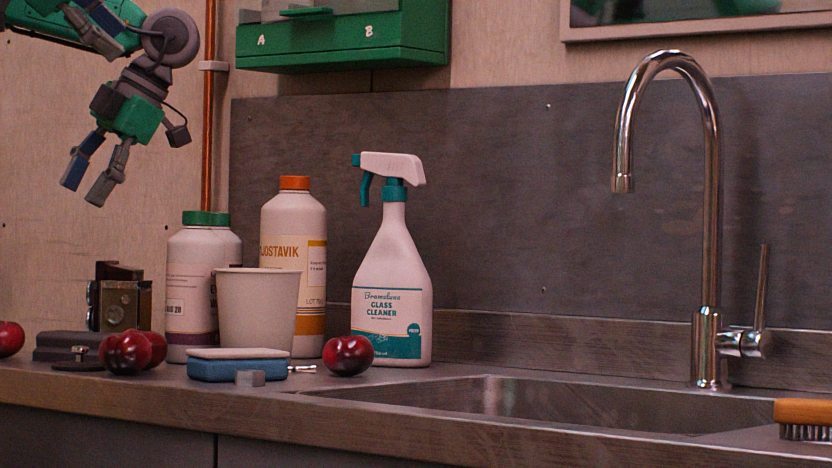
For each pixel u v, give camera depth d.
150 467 1.798
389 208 2.123
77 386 1.858
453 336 2.204
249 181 2.470
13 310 2.828
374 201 2.316
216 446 1.742
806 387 1.884
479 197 2.201
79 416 1.874
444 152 2.239
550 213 2.129
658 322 2.008
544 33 2.146
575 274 2.104
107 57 1.991
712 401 1.846
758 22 1.936
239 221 2.481
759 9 1.934
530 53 2.159
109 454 1.840
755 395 1.833
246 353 1.860
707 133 1.911
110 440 1.840
